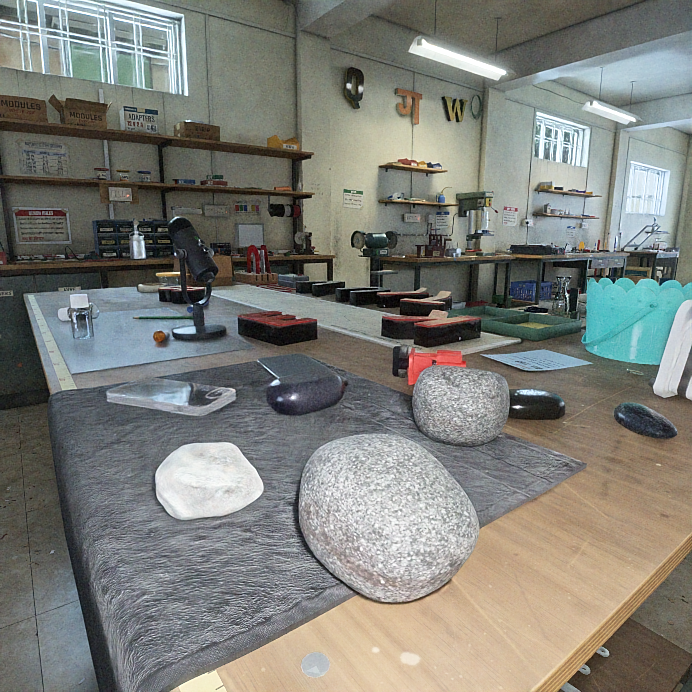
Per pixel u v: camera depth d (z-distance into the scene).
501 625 0.241
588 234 7.312
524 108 5.844
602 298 0.774
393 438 0.286
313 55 3.960
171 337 0.923
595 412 0.541
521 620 0.244
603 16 4.205
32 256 2.892
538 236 6.516
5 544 1.516
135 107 3.036
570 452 0.439
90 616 0.322
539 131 7.821
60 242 3.195
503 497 0.355
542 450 0.434
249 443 0.447
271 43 3.806
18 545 1.511
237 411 0.529
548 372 0.702
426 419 0.419
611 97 6.721
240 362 0.751
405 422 0.500
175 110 3.475
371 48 4.374
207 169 3.698
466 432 0.409
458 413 0.399
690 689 0.817
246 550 0.294
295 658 0.222
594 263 6.252
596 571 0.280
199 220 3.736
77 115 2.877
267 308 1.279
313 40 3.933
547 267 6.789
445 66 4.952
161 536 0.305
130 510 0.333
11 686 1.023
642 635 0.925
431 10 4.205
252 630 0.233
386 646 0.229
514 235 6.187
